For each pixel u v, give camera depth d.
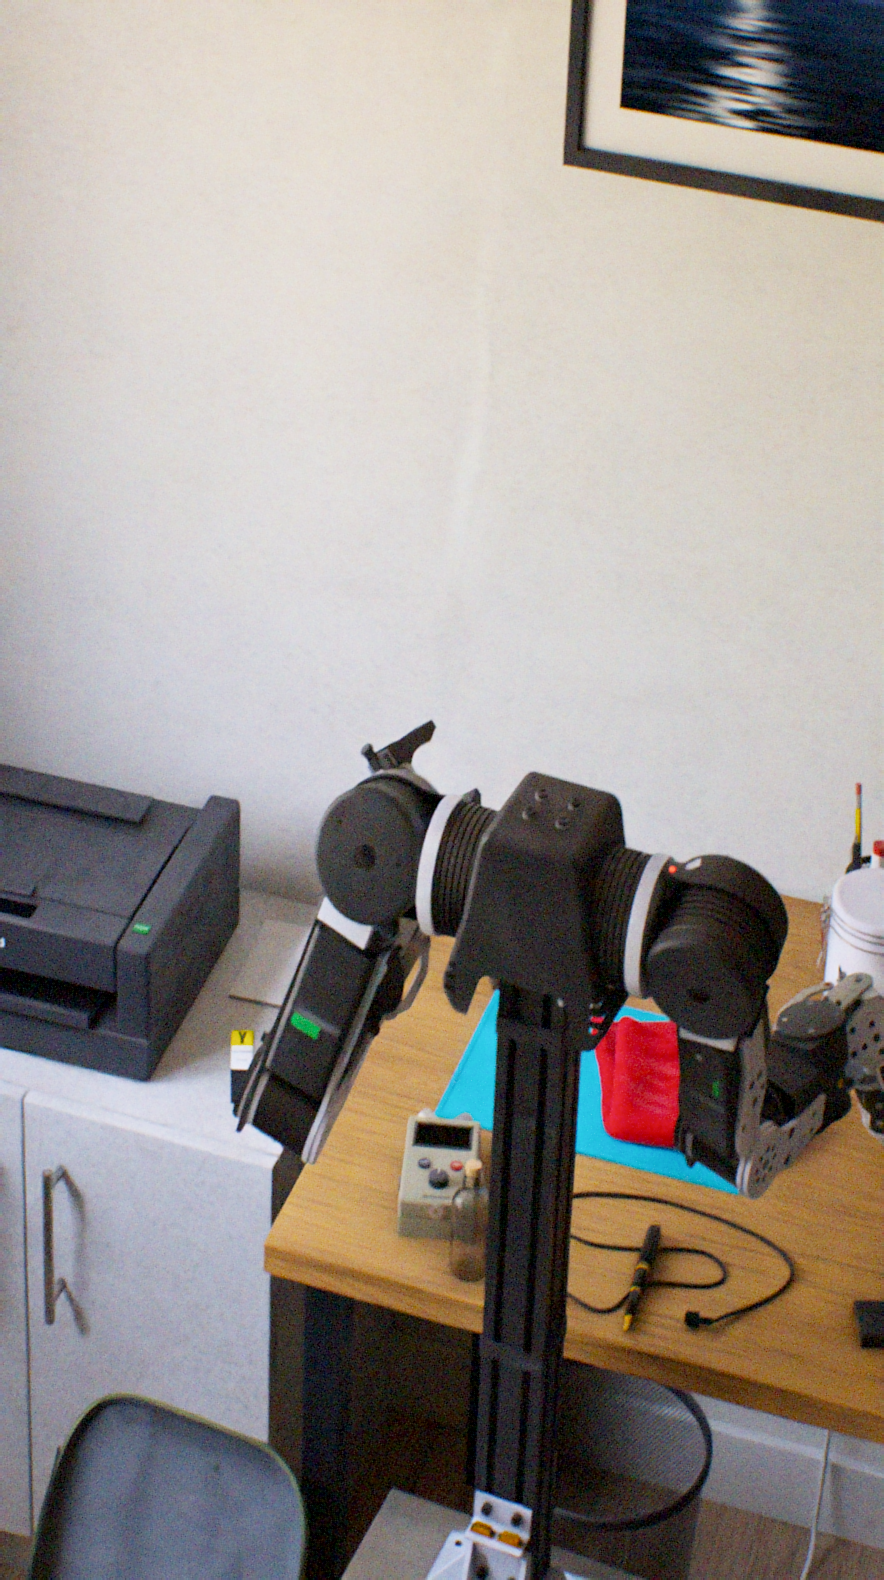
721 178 3.268
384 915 2.690
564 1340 2.961
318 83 3.411
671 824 3.613
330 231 3.472
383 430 3.543
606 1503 3.926
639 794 3.612
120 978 3.434
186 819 3.672
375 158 3.423
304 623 3.669
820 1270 3.040
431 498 3.555
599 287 3.395
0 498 3.739
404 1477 3.946
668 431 3.432
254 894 3.801
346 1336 3.118
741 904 2.601
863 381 3.339
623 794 3.618
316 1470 3.172
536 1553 2.941
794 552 3.438
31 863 3.540
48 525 3.731
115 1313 3.527
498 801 3.675
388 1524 3.147
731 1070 2.676
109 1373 3.563
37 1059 3.511
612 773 3.613
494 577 3.567
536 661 3.590
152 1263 3.482
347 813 2.691
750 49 3.216
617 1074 3.234
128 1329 3.529
